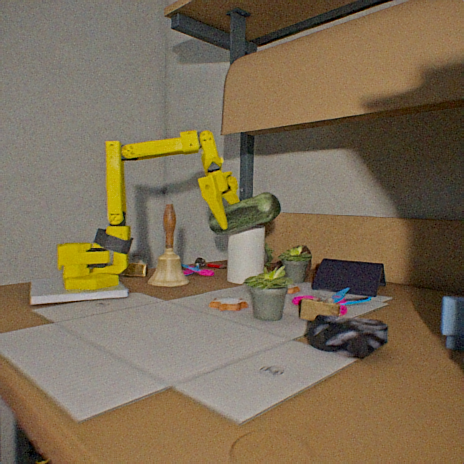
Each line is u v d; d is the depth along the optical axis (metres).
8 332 0.494
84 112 1.309
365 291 0.730
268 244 1.130
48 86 1.228
